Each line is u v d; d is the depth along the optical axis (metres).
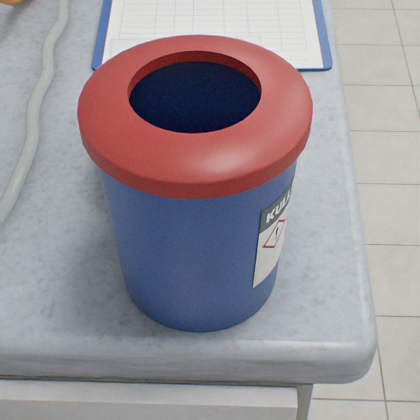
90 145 0.401
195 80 0.489
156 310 0.497
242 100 0.491
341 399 1.445
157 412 0.523
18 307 0.521
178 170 0.382
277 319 0.512
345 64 2.189
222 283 0.462
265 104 0.411
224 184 0.383
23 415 0.533
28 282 0.536
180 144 0.390
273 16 0.764
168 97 0.495
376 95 2.088
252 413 0.519
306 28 0.748
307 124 0.409
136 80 0.435
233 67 0.446
